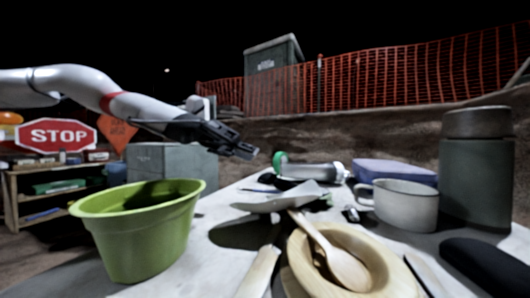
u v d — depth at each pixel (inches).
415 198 8.48
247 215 10.62
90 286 5.48
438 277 5.82
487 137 8.50
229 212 11.06
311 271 5.02
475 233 8.55
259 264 6.22
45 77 7.86
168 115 9.06
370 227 9.15
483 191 8.62
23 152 54.45
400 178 13.32
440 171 10.47
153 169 34.96
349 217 9.87
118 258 5.18
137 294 5.20
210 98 48.83
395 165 16.04
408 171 13.33
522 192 25.43
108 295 5.16
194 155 40.36
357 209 11.51
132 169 39.11
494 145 8.37
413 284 4.56
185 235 6.79
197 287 5.44
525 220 23.16
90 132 63.00
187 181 8.84
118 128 73.98
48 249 35.26
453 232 8.64
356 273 5.41
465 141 9.09
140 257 5.39
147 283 5.59
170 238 5.99
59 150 55.74
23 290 5.34
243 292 5.09
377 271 5.44
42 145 52.51
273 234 8.19
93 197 6.09
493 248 5.91
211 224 9.49
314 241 6.99
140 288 5.41
